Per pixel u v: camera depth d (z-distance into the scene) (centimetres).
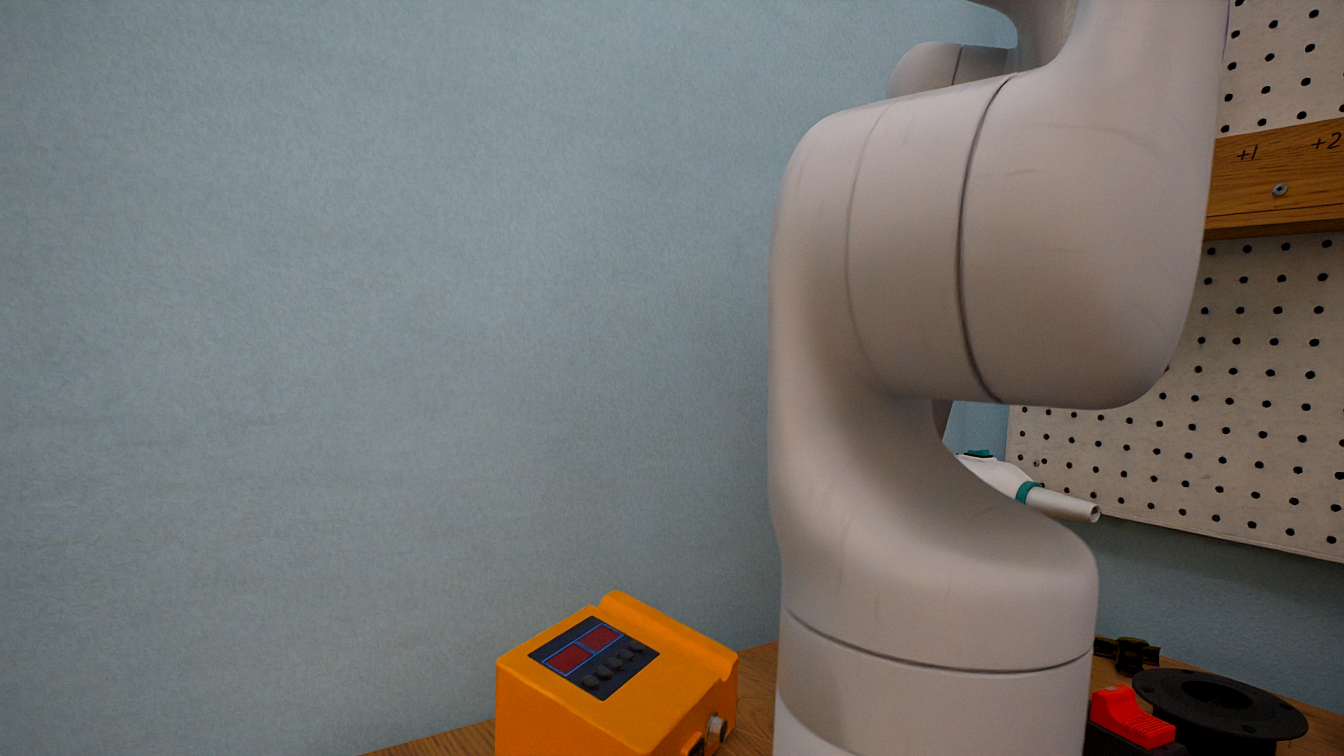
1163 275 17.0
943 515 20.8
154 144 40.5
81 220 39.1
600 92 55.2
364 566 49.2
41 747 40.5
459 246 50.5
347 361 47.3
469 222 50.7
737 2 61.3
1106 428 70.7
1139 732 43.0
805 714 21.9
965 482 23.4
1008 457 78.9
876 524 20.3
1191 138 17.6
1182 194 17.3
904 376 21.1
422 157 48.5
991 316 17.9
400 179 47.9
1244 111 61.1
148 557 42.4
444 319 50.5
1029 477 72.0
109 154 39.5
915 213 18.5
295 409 45.9
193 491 43.3
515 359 53.7
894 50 72.5
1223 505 63.2
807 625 22.0
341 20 45.0
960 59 44.9
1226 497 63.0
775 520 22.3
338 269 46.4
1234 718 47.2
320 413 46.7
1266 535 60.8
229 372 43.7
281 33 43.3
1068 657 19.7
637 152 57.5
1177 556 68.3
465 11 49.1
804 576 21.7
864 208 19.5
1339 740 53.0
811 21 66.1
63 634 40.5
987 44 80.6
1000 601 18.9
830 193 20.2
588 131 55.0
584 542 58.6
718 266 63.2
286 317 45.0
